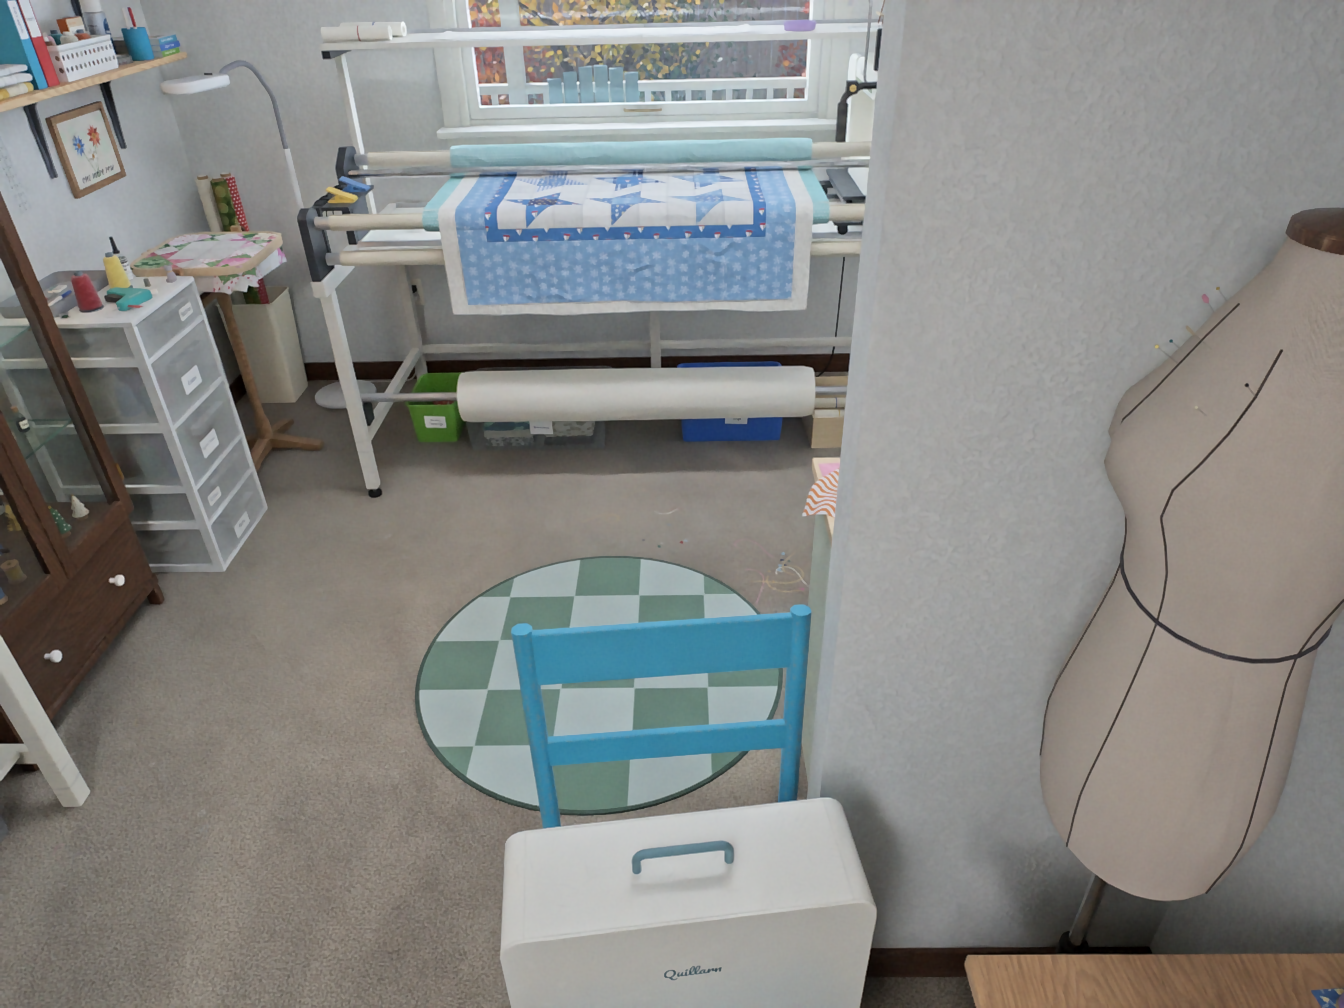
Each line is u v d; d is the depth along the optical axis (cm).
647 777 214.4
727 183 284.1
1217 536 77.5
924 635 126.4
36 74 239.6
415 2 323.4
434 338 395.1
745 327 391.2
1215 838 91.9
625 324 390.8
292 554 294.2
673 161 298.7
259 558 292.7
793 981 114.8
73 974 177.5
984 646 127.5
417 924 184.8
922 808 147.2
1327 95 87.5
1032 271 97.4
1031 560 119.0
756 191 274.8
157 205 333.0
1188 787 89.8
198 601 274.7
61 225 281.2
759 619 125.5
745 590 273.5
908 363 103.5
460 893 190.5
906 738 138.1
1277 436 70.6
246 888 192.5
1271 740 88.0
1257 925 136.7
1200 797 89.9
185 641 259.5
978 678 131.0
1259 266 96.9
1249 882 138.5
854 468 112.0
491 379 306.7
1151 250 96.0
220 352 377.0
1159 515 81.4
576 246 267.9
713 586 274.7
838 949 111.9
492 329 392.5
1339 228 72.0
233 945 181.9
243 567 288.8
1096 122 89.0
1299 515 72.1
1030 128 89.3
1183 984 95.4
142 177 324.0
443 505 316.8
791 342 372.9
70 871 197.0
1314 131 89.3
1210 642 84.8
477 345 375.4
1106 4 83.3
